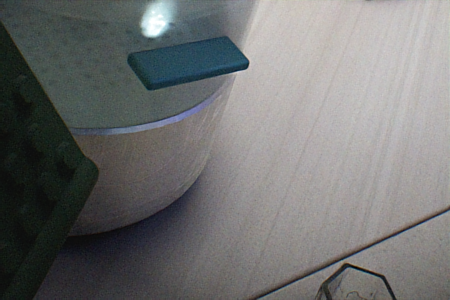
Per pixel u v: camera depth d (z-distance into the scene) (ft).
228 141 2.250
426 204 2.289
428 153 2.485
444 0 3.371
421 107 2.677
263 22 2.805
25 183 0.239
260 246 1.975
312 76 2.630
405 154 2.446
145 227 1.914
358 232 2.117
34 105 0.250
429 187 2.354
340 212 2.157
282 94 2.502
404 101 2.675
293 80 2.580
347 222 2.134
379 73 2.767
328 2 3.058
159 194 1.820
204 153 1.931
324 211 2.141
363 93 2.640
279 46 2.714
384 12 3.129
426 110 2.672
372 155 2.394
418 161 2.438
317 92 2.567
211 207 2.030
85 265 1.777
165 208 1.981
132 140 1.639
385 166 2.371
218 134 2.261
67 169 0.255
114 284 1.760
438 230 2.217
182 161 1.815
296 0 2.997
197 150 1.859
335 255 2.027
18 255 0.227
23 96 0.242
